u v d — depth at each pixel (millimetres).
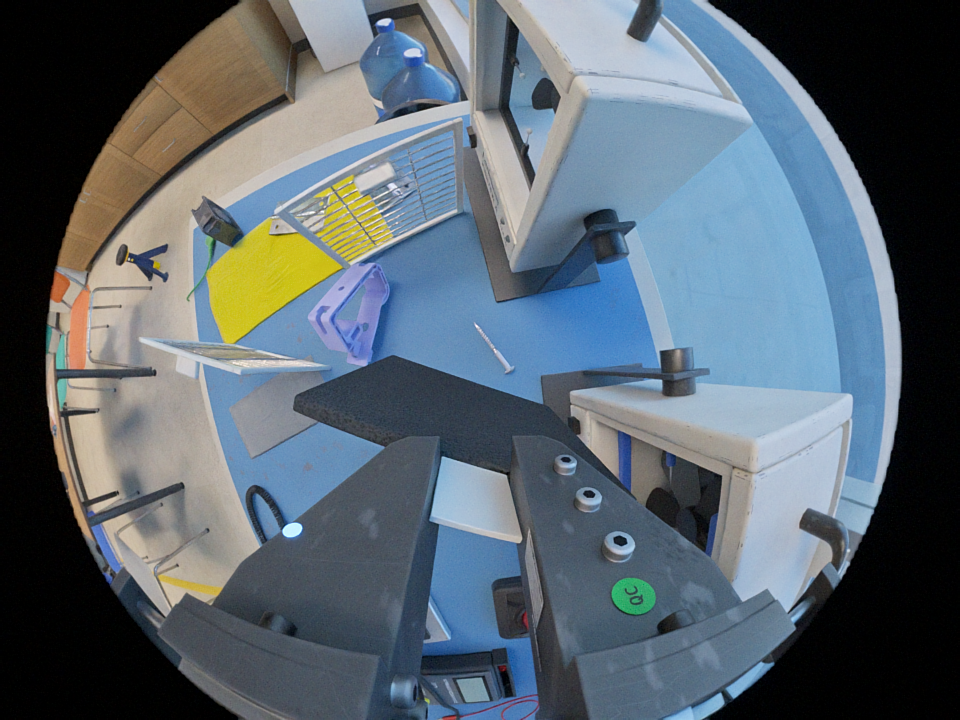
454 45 776
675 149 98
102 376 705
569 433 181
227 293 310
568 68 70
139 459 1064
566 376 308
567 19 69
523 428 160
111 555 599
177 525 1059
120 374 822
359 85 1096
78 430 1064
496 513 76
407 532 55
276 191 315
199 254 314
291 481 309
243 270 311
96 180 515
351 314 313
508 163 227
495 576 308
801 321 1082
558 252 230
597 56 68
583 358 312
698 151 98
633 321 312
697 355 1078
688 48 73
